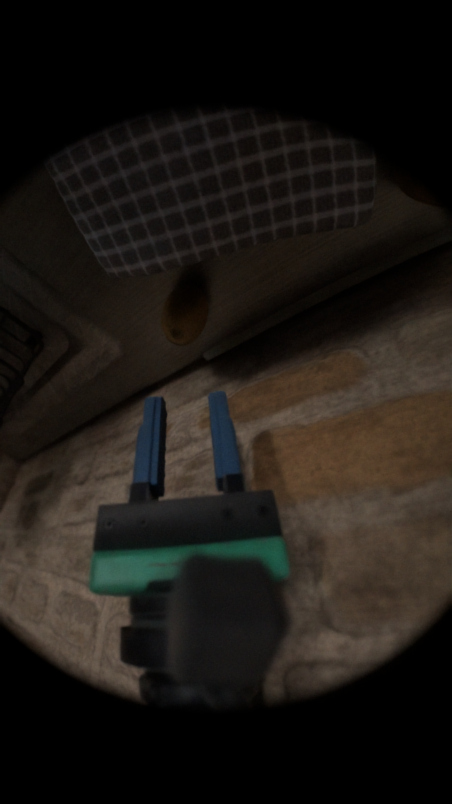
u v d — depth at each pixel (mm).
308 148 104
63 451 468
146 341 289
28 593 285
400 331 166
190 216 129
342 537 128
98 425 417
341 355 185
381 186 154
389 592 101
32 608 263
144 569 95
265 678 111
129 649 77
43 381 361
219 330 269
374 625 97
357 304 203
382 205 164
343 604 108
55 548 298
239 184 118
